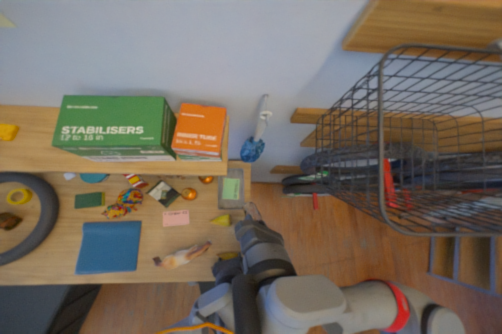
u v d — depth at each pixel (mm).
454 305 1628
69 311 1194
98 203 813
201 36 286
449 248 1697
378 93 237
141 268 787
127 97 379
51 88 413
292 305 261
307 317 253
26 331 1027
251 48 306
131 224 815
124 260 783
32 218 805
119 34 284
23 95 440
